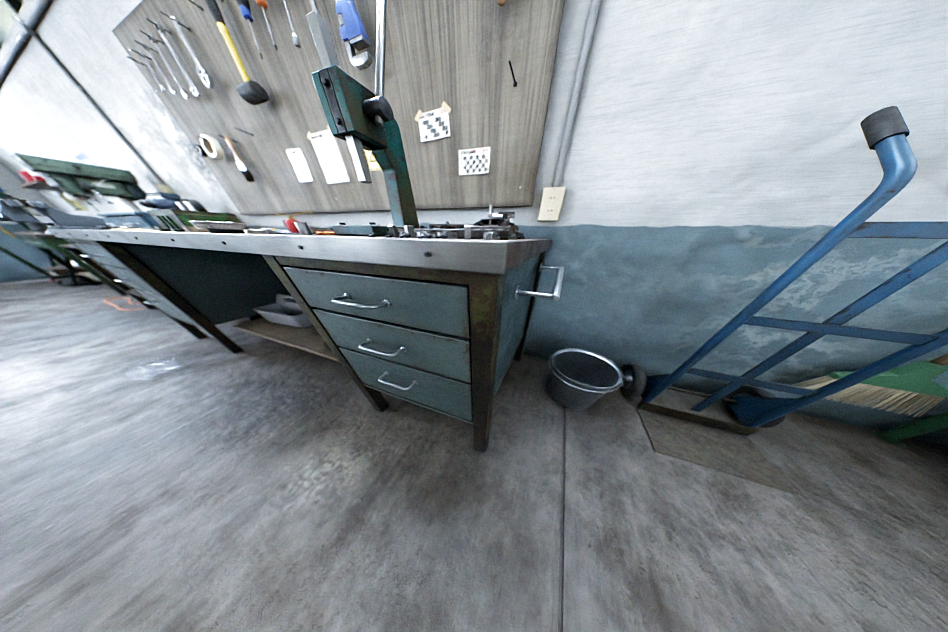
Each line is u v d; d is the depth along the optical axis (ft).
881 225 1.149
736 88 1.409
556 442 2.231
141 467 1.917
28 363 3.352
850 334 1.491
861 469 2.025
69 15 2.872
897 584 1.343
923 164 1.340
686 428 2.412
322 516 1.610
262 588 1.279
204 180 4.059
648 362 3.014
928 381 1.848
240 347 3.942
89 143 4.707
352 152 1.341
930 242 1.514
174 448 2.090
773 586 1.325
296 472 1.902
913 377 1.868
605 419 2.529
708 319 2.370
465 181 2.296
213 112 2.908
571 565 1.394
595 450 2.155
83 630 1.134
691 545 1.496
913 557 1.461
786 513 1.684
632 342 2.904
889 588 1.327
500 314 0.960
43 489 1.741
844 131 1.366
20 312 5.356
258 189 3.545
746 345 2.397
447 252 0.713
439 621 1.181
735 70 1.370
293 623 1.166
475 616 1.199
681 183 1.778
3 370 3.176
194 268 3.102
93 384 2.928
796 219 1.674
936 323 1.754
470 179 2.266
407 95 2.004
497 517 1.625
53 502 1.660
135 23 2.518
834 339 2.070
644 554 1.449
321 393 2.848
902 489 1.866
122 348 3.829
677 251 2.081
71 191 4.041
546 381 3.178
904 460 2.118
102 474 1.856
